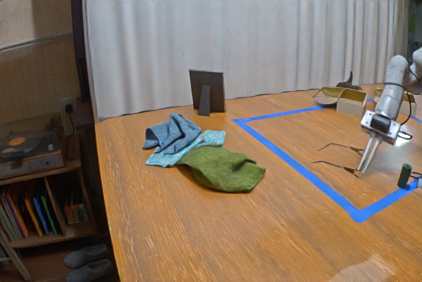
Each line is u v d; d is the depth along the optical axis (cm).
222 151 86.3
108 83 111.2
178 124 95.7
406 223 55.2
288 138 96.5
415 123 109.1
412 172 69.7
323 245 52.9
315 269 47.6
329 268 47.4
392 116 72.0
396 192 66.1
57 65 150.8
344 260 48.6
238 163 75.5
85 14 94.9
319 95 131.7
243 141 95.0
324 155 85.5
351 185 70.7
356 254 49.6
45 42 141.7
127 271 48.3
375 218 58.3
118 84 113.9
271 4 123.1
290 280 46.0
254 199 67.6
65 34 144.1
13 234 137.5
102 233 171.7
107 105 114.5
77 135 166.3
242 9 119.7
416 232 52.0
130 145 93.6
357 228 56.1
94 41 102.6
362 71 162.7
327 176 75.1
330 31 141.9
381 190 67.6
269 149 89.8
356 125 106.4
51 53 146.6
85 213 159.2
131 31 107.2
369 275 44.4
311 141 94.3
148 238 56.4
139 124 109.3
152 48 112.5
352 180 72.7
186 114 117.5
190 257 51.9
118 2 100.3
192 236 57.0
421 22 582.0
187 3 110.3
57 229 152.4
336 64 151.6
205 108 115.0
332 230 56.5
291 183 73.0
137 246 54.2
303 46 138.7
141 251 53.0
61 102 157.2
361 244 51.8
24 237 141.1
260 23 126.4
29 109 152.8
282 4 125.7
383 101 74.0
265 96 137.9
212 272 48.6
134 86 116.2
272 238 55.8
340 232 55.7
